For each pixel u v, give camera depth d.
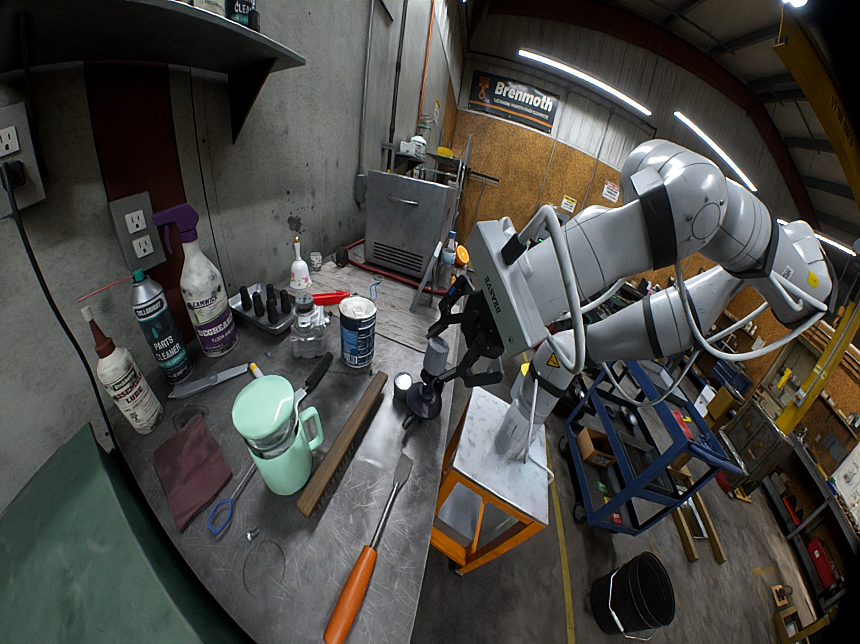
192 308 0.340
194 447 0.265
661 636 0.506
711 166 0.066
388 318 0.641
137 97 0.181
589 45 2.010
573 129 2.744
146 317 0.256
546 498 0.468
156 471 0.224
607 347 0.330
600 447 1.287
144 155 0.231
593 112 2.477
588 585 0.797
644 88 1.895
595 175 2.893
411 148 1.314
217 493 0.237
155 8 0.090
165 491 0.213
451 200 0.860
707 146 1.643
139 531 0.152
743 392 1.784
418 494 0.305
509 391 1.851
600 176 2.861
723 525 0.828
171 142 0.270
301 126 0.584
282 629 0.164
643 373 0.814
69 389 0.172
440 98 2.060
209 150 0.353
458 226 4.272
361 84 0.786
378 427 0.377
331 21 0.507
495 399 0.701
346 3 0.521
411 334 0.601
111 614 0.073
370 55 0.762
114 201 0.187
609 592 0.656
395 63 0.977
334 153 0.785
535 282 0.190
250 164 0.467
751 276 0.079
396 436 0.371
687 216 0.087
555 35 2.169
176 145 0.283
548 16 2.015
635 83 1.938
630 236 0.125
